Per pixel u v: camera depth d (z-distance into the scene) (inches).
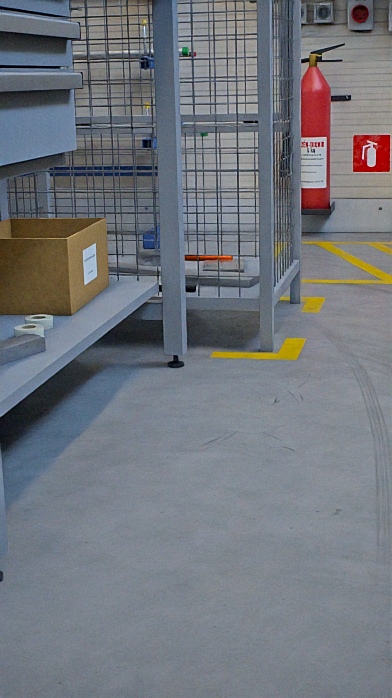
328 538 58.22
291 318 111.53
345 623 49.13
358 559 55.60
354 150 168.64
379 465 68.91
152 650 47.23
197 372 91.87
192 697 43.56
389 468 68.34
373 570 54.32
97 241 86.21
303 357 95.90
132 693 43.95
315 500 63.48
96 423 78.84
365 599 51.34
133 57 156.81
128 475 68.27
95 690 44.24
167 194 89.60
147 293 88.04
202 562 55.71
